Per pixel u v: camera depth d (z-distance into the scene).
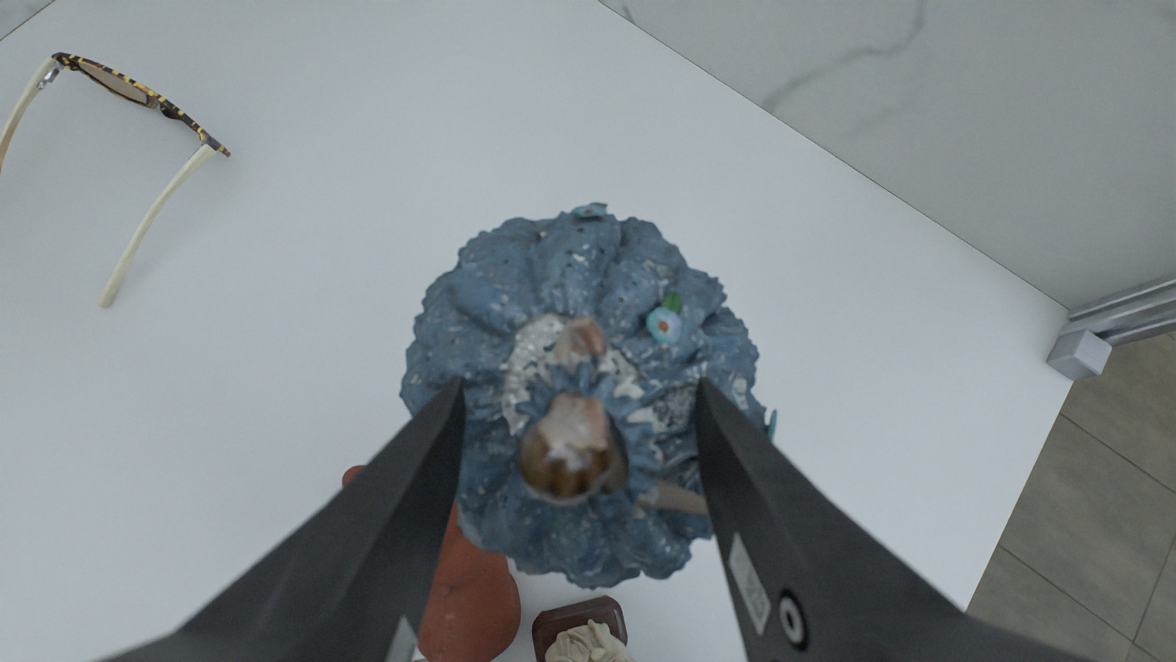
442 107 0.507
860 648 0.065
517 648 0.399
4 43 0.489
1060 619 1.147
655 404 0.127
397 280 0.462
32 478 0.403
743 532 0.096
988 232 0.491
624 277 0.124
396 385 0.440
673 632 0.410
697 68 0.540
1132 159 0.375
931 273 0.502
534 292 0.125
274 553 0.075
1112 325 0.452
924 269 0.503
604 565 0.134
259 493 0.412
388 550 0.082
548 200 0.491
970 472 0.458
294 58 0.508
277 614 0.067
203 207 0.465
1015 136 0.410
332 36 0.517
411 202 0.481
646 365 0.124
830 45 0.441
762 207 0.506
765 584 0.089
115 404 0.420
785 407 0.460
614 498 0.103
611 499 0.103
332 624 0.068
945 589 0.433
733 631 0.413
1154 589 1.178
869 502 0.445
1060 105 0.375
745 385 0.135
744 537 0.096
